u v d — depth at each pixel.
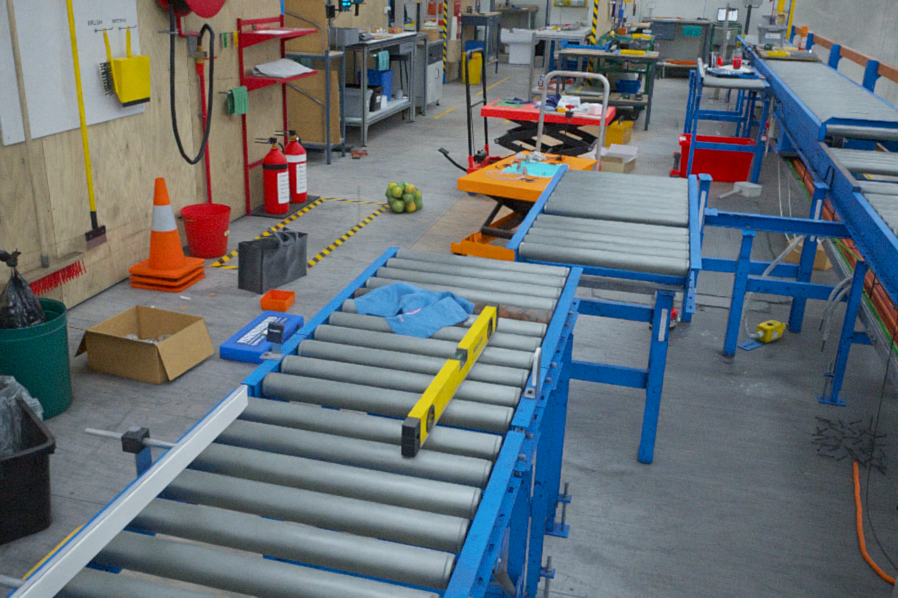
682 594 2.269
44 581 1.033
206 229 4.617
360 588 1.123
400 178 6.656
